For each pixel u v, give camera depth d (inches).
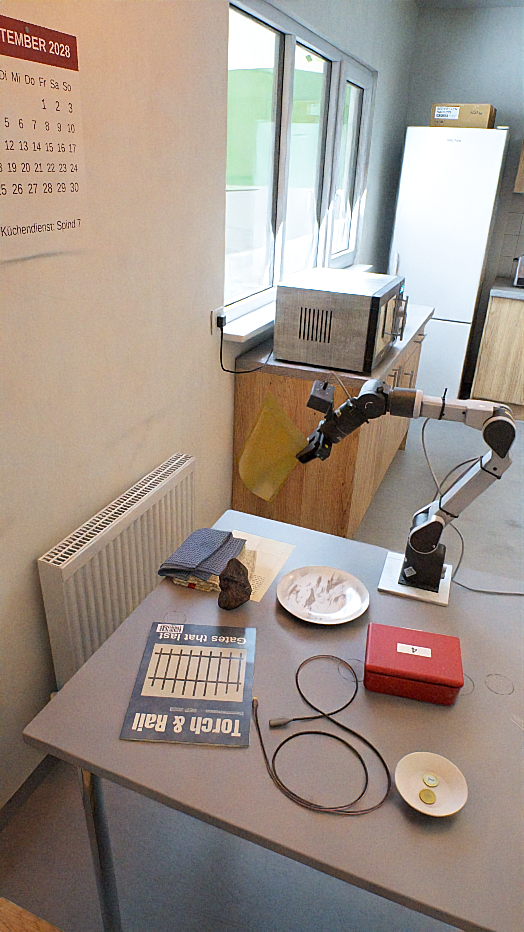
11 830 61.63
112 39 52.79
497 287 160.19
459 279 156.70
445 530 117.90
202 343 81.65
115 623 67.21
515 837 33.57
